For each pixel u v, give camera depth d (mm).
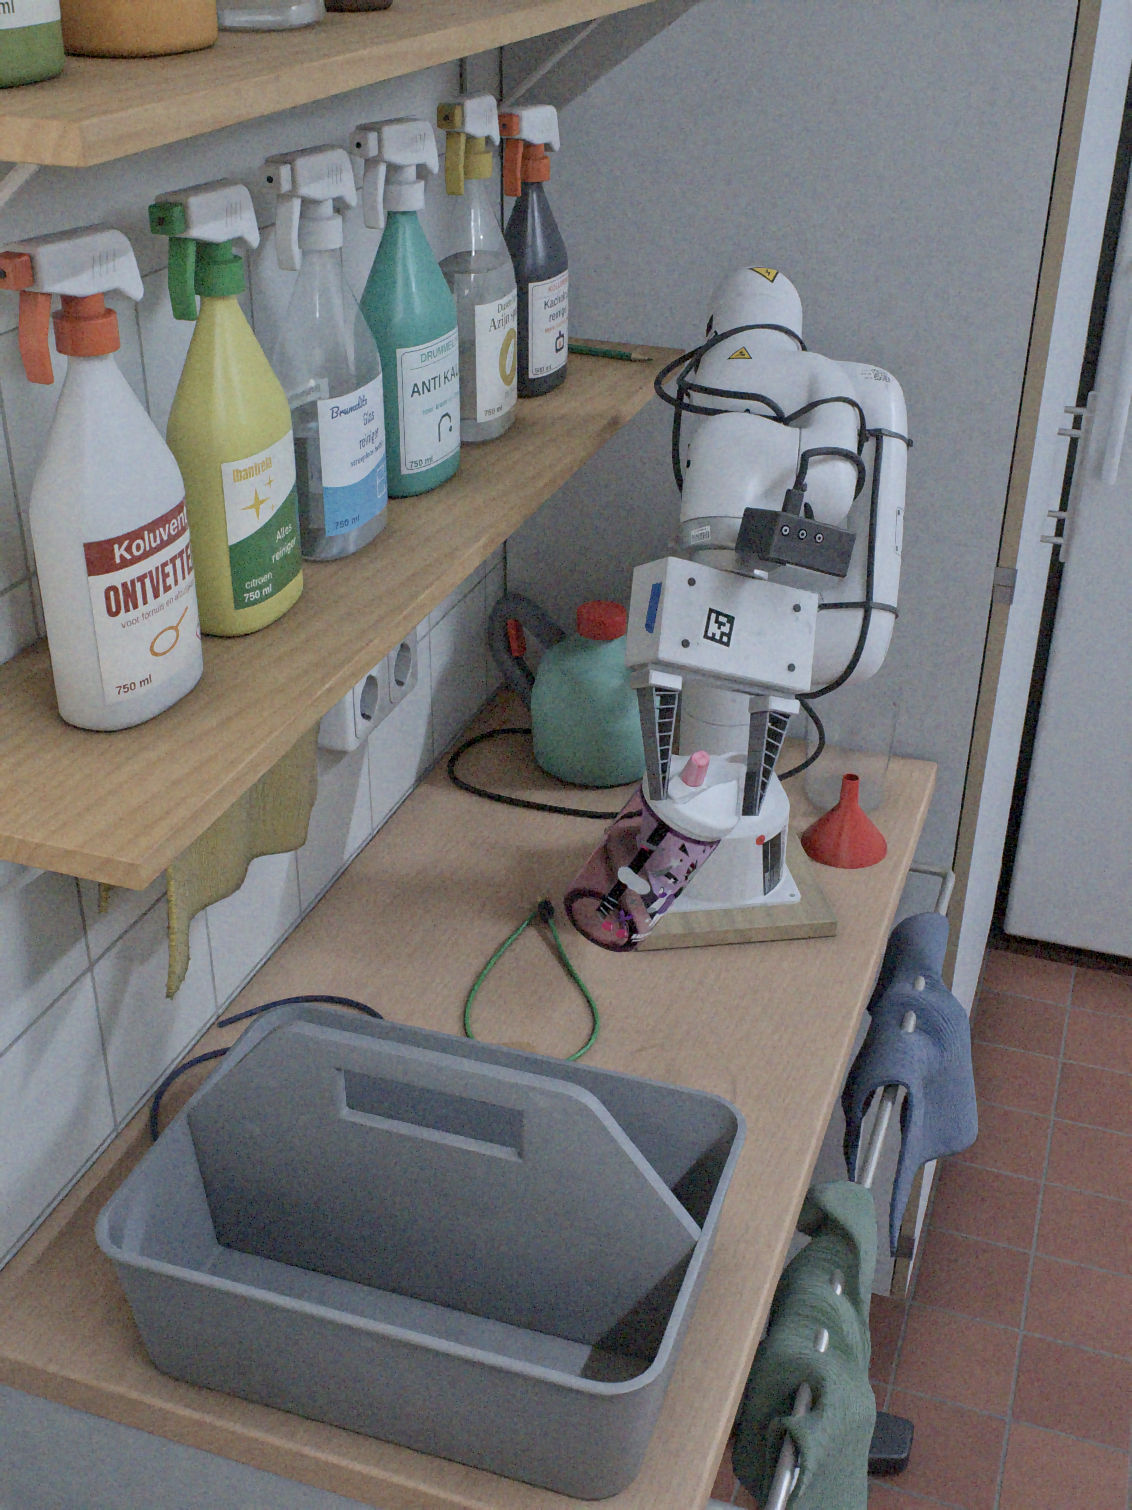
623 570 1807
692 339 1663
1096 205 1986
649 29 1541
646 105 1574
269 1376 1019
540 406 1486
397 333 1216
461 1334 1089
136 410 909
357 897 1534
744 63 1528
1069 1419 2122
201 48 855
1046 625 3352
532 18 1078
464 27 981
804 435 1197
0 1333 1089
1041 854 2878
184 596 963
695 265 1628
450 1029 1368
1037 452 1668
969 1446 2085
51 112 675
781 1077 1321
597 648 1680
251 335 1019
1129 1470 2057
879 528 1383
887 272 1571
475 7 1071
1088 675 2702
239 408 1001
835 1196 1270
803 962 1454
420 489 1281
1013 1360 2203
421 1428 997
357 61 863
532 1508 981
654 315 1665
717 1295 1125
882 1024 1515
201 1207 1129
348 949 1463
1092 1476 2049
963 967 2114
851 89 1507
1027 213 1506
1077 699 2727
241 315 1010
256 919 1424
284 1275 1131
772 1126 1271
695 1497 989
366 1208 1088
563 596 1847
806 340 1626
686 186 1596
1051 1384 2169
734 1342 1090
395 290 1213
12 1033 1109
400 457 1260
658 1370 925
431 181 1504
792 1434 1101
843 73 1503
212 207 954
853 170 1539
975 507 1646
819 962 1455
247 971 1425
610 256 1652
